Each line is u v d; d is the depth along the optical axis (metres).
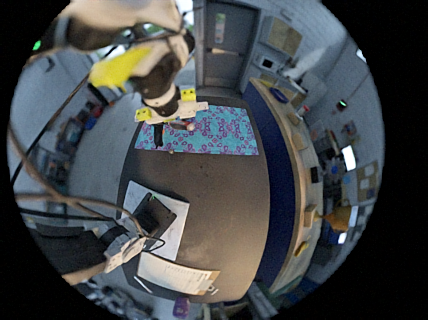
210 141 0.321
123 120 1.675
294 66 0.691
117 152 1.298
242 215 0.201
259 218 0.187
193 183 0.259
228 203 0.225
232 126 0.350
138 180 0.261
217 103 0.421
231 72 1.630
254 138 0.322
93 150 1.333
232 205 0.221
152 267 0.094
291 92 1.050
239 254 0.128
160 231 0.169
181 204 0.218
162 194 0.243
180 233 0.175
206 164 0.285
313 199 0.147
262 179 0.248
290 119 0.379
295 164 0.264
